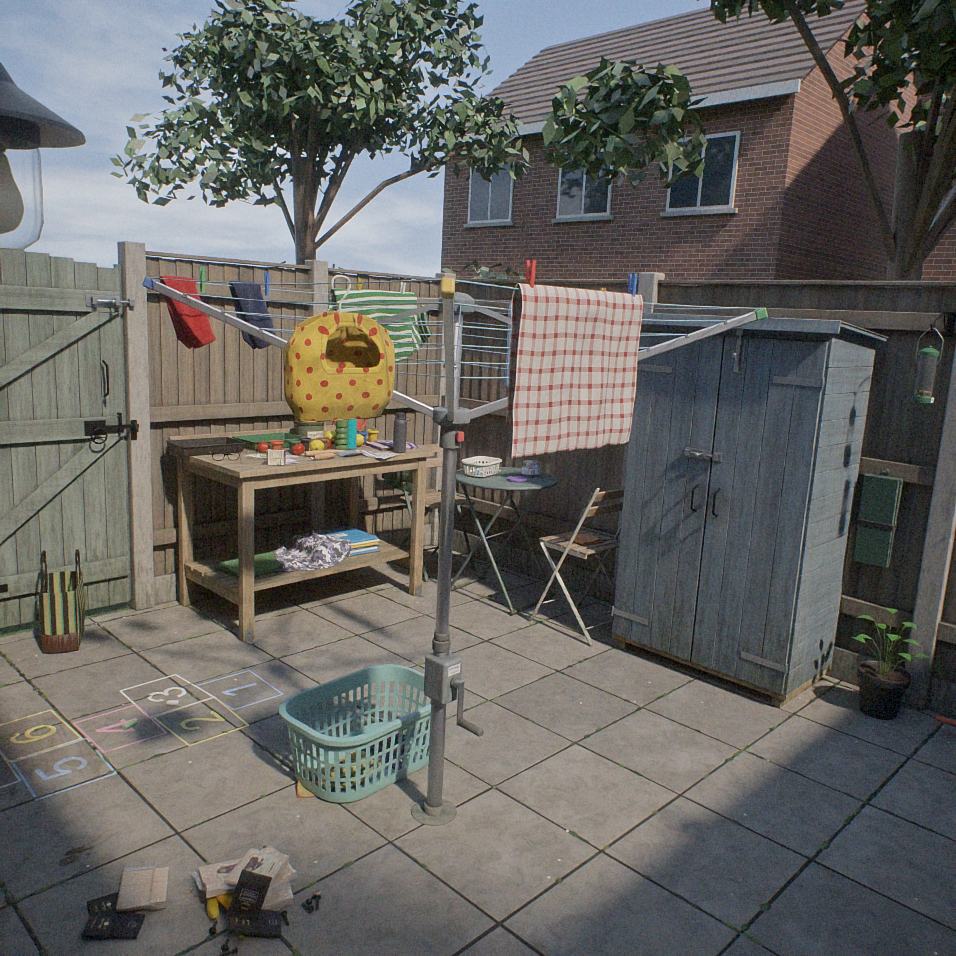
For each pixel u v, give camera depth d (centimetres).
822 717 346.3
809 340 326.0
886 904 234.0
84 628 399.3
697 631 373.1
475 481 444.7
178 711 324.1
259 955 204.5
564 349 173.4
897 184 729.0
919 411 350.7
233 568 417.7
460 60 1078.4
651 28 1660.6
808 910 230.1
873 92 701.9
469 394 540.8
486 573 502.1
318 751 264.2
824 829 267.8
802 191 1270.9
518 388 165.5
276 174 1167.8
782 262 1263.0
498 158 1205.6
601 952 210.9
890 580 365.7
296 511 487.2
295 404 166.3
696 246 1337.9
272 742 304.5
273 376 465.7
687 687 368.7
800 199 1270.6
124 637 392.3
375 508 530.3
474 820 263.5
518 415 166.8
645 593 391.0
